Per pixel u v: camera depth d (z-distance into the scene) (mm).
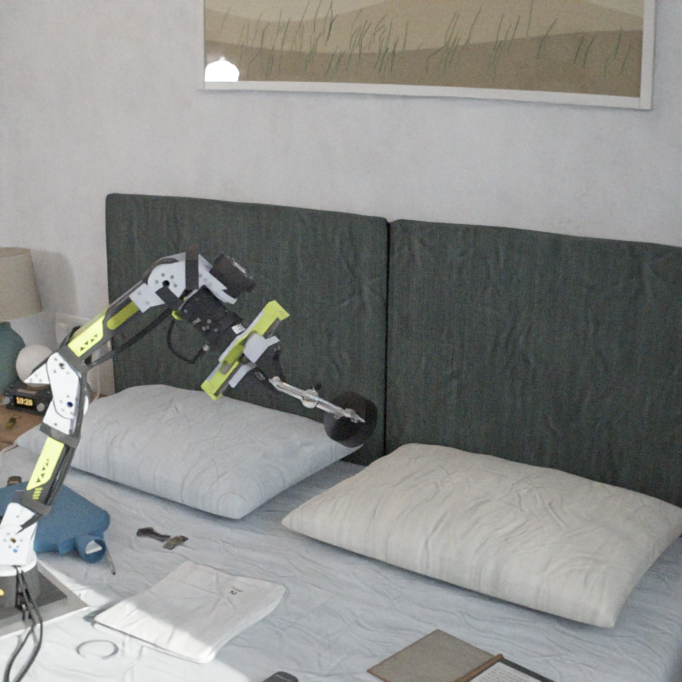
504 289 2042
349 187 2266
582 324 1969
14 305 2699
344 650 1554
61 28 2612
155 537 1908
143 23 2461
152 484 2040
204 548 1878
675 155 1866
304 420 2250
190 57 2410
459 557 1688
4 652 1516
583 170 1972
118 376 2696
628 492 1868
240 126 2381
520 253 2008
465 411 2154
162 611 1627
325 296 2275
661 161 1884
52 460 1556
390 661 1516
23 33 2692
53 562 1813
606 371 1963
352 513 1827
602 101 1897
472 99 2059
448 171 2129
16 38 2711
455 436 2182
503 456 2130
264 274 2348
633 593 1706
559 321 1994
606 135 1929
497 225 2100
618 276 1910
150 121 2523
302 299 2309
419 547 1731
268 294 2355
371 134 2204
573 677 1469
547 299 1997
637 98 1859
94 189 2681
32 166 2790
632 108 1888
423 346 2175
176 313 1546
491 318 2071
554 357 2017
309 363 2342
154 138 2529
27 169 2804
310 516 1857
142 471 2052
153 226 2499
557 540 1664
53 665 1489
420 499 1820
